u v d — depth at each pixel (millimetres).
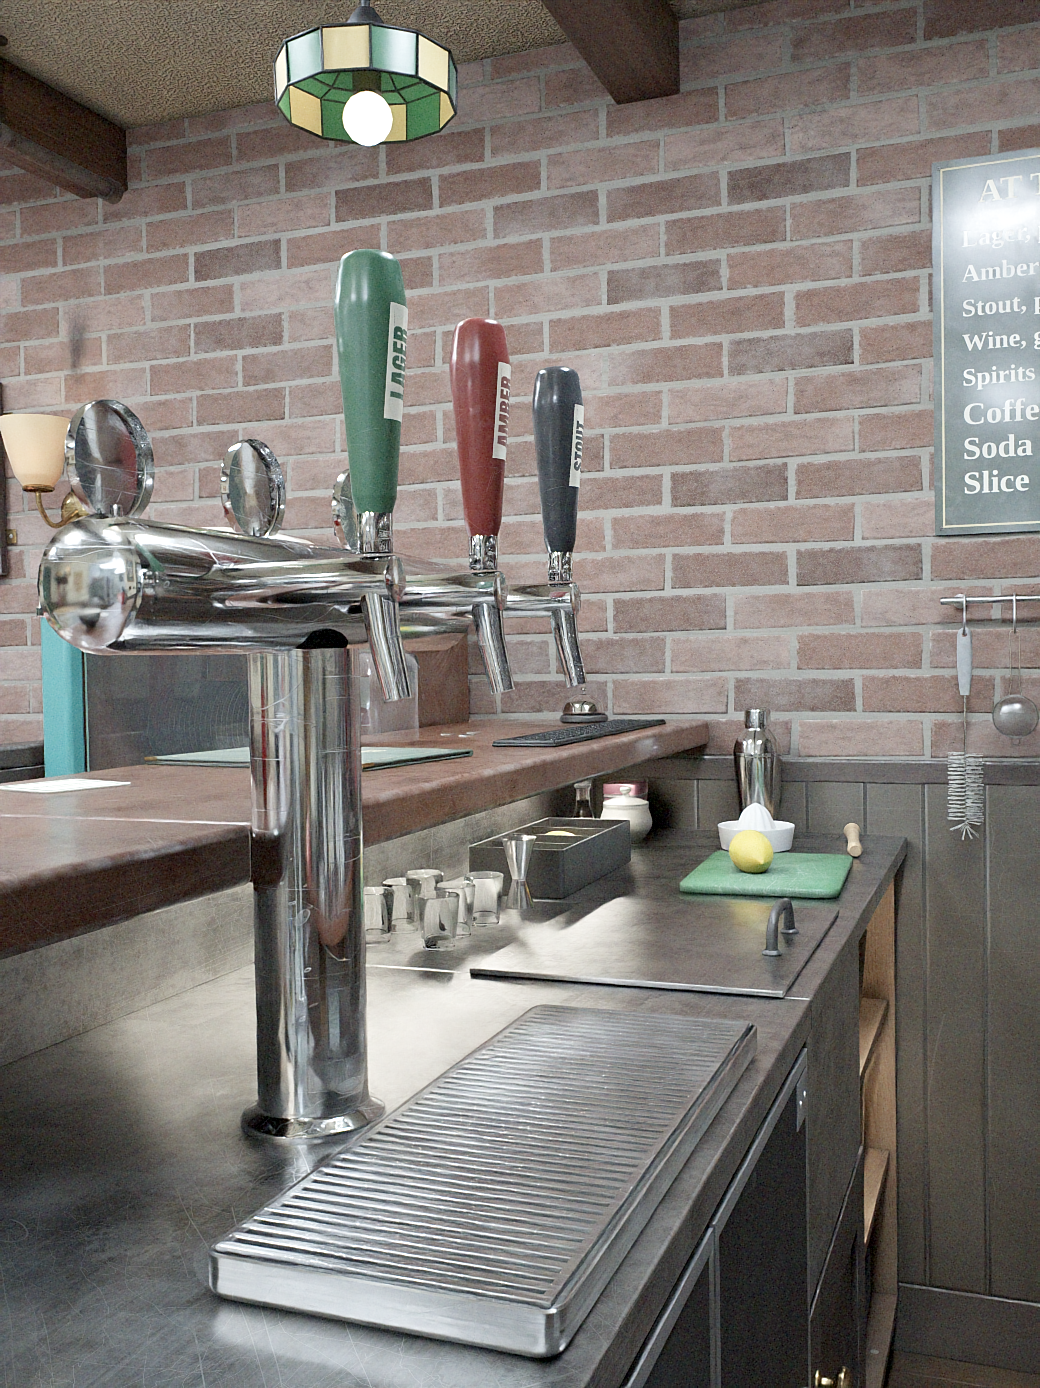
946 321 2143
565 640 962
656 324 2325
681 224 2302
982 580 2145
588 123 2359
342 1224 666
